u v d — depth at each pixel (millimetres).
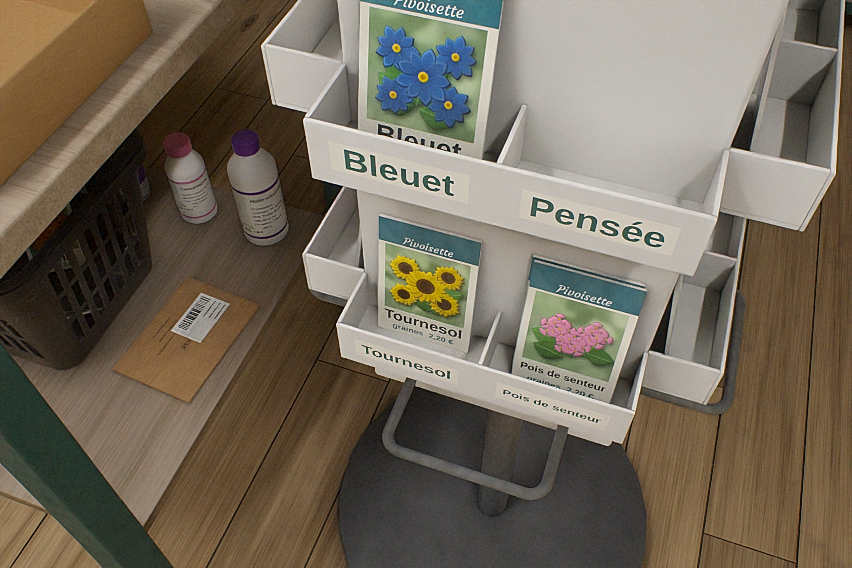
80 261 1175
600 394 593
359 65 445
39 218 569
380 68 442
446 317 612
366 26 429
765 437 1267
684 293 668
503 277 573
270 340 1387
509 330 621
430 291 599
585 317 554
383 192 464
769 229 1548
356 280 642
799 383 1330
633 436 1269
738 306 748
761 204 444
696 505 1196
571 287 542
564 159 469
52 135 601
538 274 545
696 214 394
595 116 438
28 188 565
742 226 659
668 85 407
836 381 1332
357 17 443
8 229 544
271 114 1770
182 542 1163
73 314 1011
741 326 734
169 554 1152
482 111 436
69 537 1168
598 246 435
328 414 1295
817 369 1347
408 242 573
